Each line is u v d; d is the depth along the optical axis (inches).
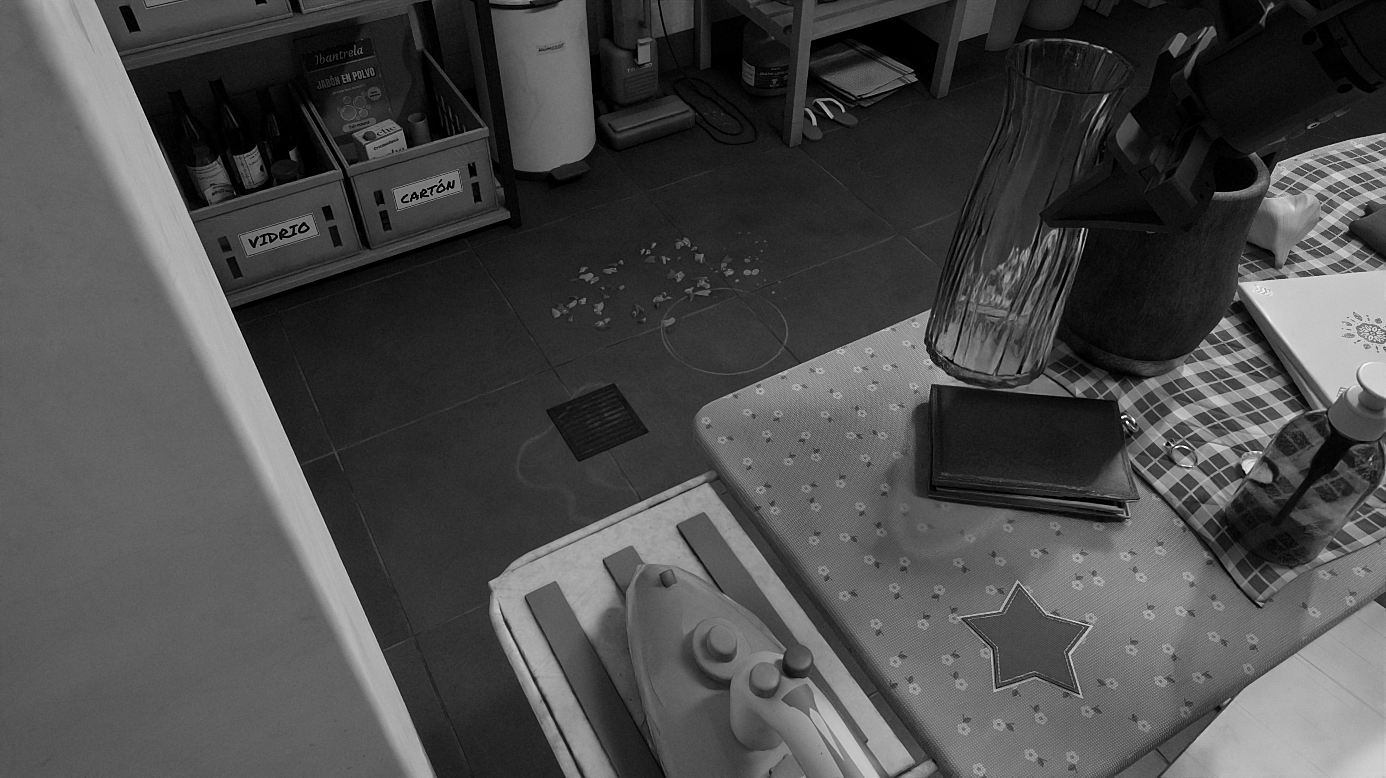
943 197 96.32
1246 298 33.79
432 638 63.34
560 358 80.98
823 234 92.31
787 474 29.39
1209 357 32.72
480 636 63.43
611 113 103.47
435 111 99.52
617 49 98.91
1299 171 40.07
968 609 26.21
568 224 93.46
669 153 101.73
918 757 57.89
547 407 77.21
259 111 91.03
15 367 7.30
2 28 5.93
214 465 8.80
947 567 27.12
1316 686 28.78
